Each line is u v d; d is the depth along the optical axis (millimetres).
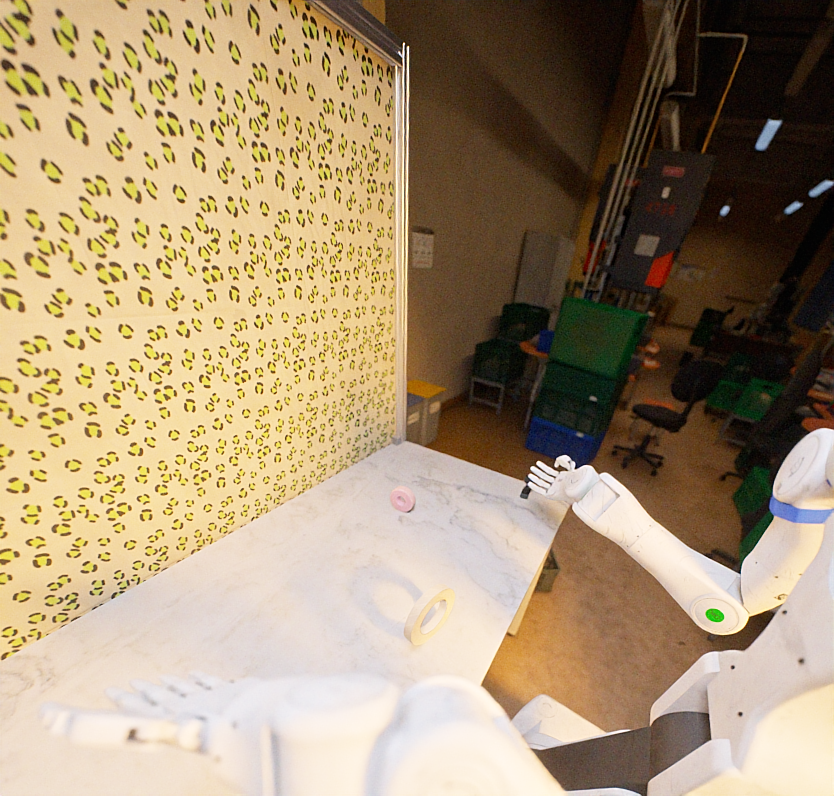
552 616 1826
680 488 3170
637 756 610
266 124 590
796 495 444
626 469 3311
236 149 568
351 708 192
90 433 544
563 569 2116
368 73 706
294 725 183
